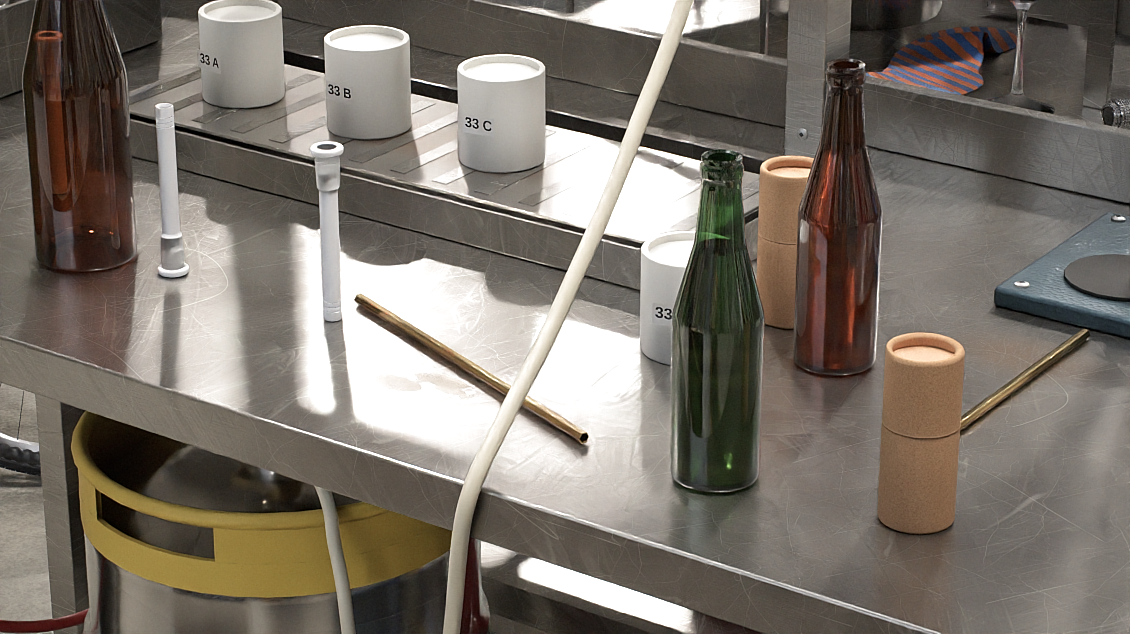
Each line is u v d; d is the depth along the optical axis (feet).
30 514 12.397
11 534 12.226
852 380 6.875
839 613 5.882
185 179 8.127
